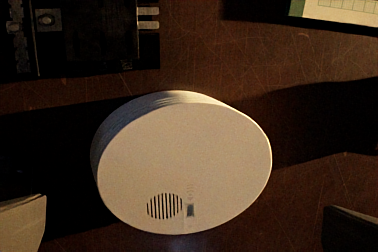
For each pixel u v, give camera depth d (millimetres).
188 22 303
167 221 305
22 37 269
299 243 415
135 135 274
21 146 302
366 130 386
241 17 313
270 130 356
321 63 347
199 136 287
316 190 395
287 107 353
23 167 302
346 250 96
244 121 293
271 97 345
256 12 315
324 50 343
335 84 358
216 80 326
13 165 300
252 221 387
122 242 356
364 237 88
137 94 312
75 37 277
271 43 327
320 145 377
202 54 315
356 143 388
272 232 399
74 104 302
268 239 401
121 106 310
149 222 301
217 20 309
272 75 338
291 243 412
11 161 282
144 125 273
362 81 365
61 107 300
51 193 322
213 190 307
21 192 260
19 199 99
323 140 376
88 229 342
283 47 332
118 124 282
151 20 289
